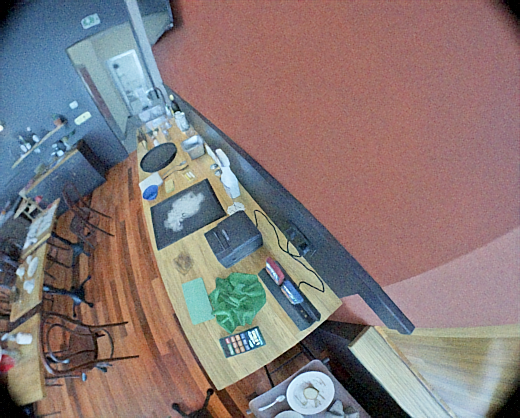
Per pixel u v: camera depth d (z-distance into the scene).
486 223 0.091
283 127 0.355
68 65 1.159
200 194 0.898
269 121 0.387
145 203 0.904
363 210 0.275
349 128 0.217
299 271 0.638
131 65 5.067
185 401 0.776
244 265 0.669
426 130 0.123
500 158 0.064
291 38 0.192
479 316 0.104
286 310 0.536
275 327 0.516
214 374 0.412
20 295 0.562
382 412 0.381
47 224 1.050
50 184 1.662
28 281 0.608
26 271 0.709
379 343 0.379
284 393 0.449
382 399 0.447
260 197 0.761
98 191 2.367
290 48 0.207
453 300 0.147
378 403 0.449
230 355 0.444
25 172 1.417
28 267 0.736
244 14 0.218
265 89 0.326
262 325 0.524
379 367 0.328
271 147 0.449
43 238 0.946
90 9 0.848
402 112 0.138
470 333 0.121
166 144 1.214
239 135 0.593
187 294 0.592
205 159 1.090
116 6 1.040
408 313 0.252
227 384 0.390
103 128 2.201
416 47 0.084
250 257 0.688
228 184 0.788
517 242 0.060
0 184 1.078
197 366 0.984
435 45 0.069
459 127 0.090
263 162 0.543
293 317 0.515
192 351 1.064
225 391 0.858
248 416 0.720
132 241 1.733
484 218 0.093
